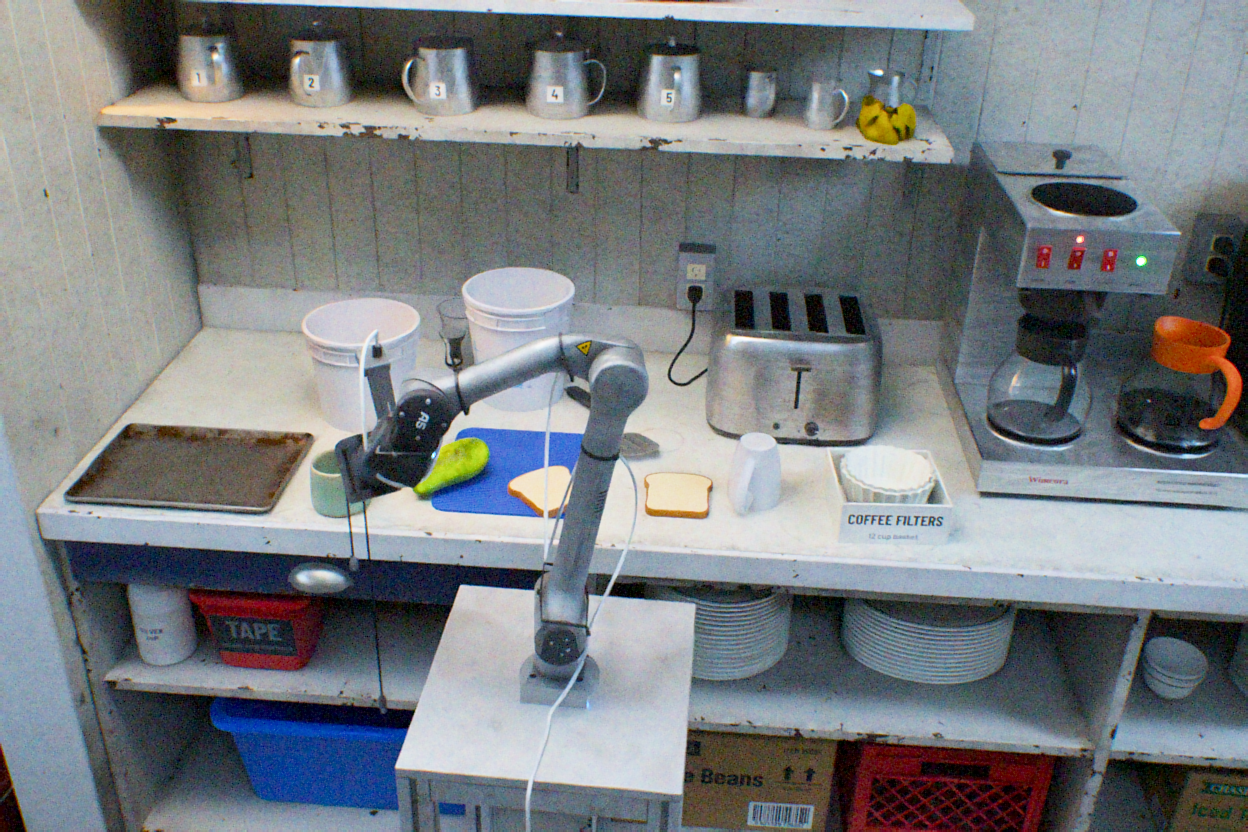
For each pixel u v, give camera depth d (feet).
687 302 7.482
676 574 5.898
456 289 7.744
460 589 5.763
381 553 5.973
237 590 6.221
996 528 6.067
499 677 5.220
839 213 7.310
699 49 6.438
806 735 6.488
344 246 7.661
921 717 6.562
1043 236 5.599
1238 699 6.748
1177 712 6.644
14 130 5.671
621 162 7.262
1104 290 5.704
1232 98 6.819
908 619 6.608
